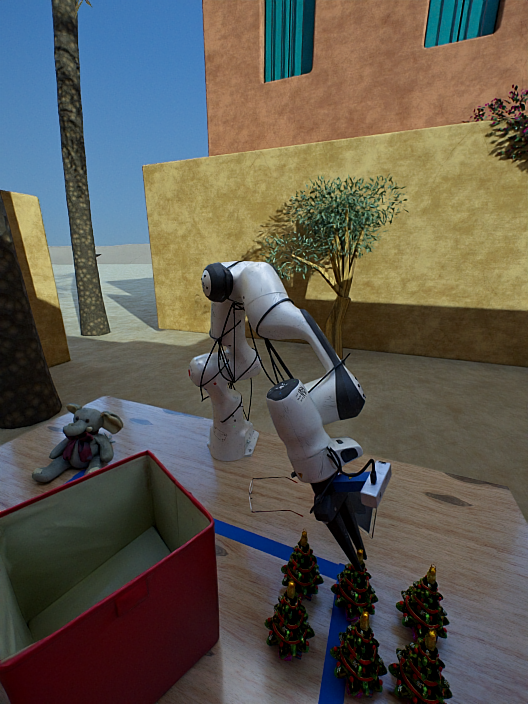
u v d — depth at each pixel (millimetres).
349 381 594
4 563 525
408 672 475
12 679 325
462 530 805
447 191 4036
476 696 500
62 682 364
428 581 552
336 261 4290
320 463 533
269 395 563
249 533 794
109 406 1466
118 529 664
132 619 414
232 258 5432
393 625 597
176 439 1202
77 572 623
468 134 3799
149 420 1341
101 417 1049
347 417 605
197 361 965
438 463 2259
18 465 1049
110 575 638
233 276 751
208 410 3027
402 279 4528
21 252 3695
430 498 912
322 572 696
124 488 654
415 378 3853
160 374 3951
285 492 933
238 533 794
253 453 1118
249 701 494
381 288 4669
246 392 3434
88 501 605
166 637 468
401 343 4787
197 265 5733
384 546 760
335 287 4191
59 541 583
